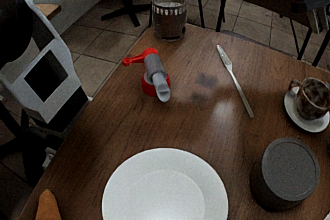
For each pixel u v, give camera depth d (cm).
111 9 209.5
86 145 42.7
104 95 49.7
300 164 32.9
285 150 34.5
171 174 39.1
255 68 55.0
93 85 151.6
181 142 43.4
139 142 43.3
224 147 42.7
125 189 37.2
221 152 42.1
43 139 87.1
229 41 60.9
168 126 45.3
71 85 47.1
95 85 151.6
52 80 47.8
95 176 39.2
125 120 46.1
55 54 42.6
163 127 45.2
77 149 42.2
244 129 44.9
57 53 43.0
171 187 37.7
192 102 48.7
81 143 42.9
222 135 44.2
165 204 36.0
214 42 60.4
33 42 159.6
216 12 205.8
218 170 40.1
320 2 38.5
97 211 35.5
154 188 37.6
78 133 44.2
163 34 58.7
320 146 42.2
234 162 40.9
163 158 40.1
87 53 170.9
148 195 36.9
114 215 34.1
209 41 60.6
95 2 217.1
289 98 48.1
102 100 48.9
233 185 38.4
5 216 95.8
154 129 44.9
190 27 64.3
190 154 40.1
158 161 39.9
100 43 177.6
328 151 40.8
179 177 38.7
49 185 37.6
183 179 38.5
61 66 44.7
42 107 40.9
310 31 88.7
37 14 38.5
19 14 33.3
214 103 48.6
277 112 47.3
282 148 34.7
